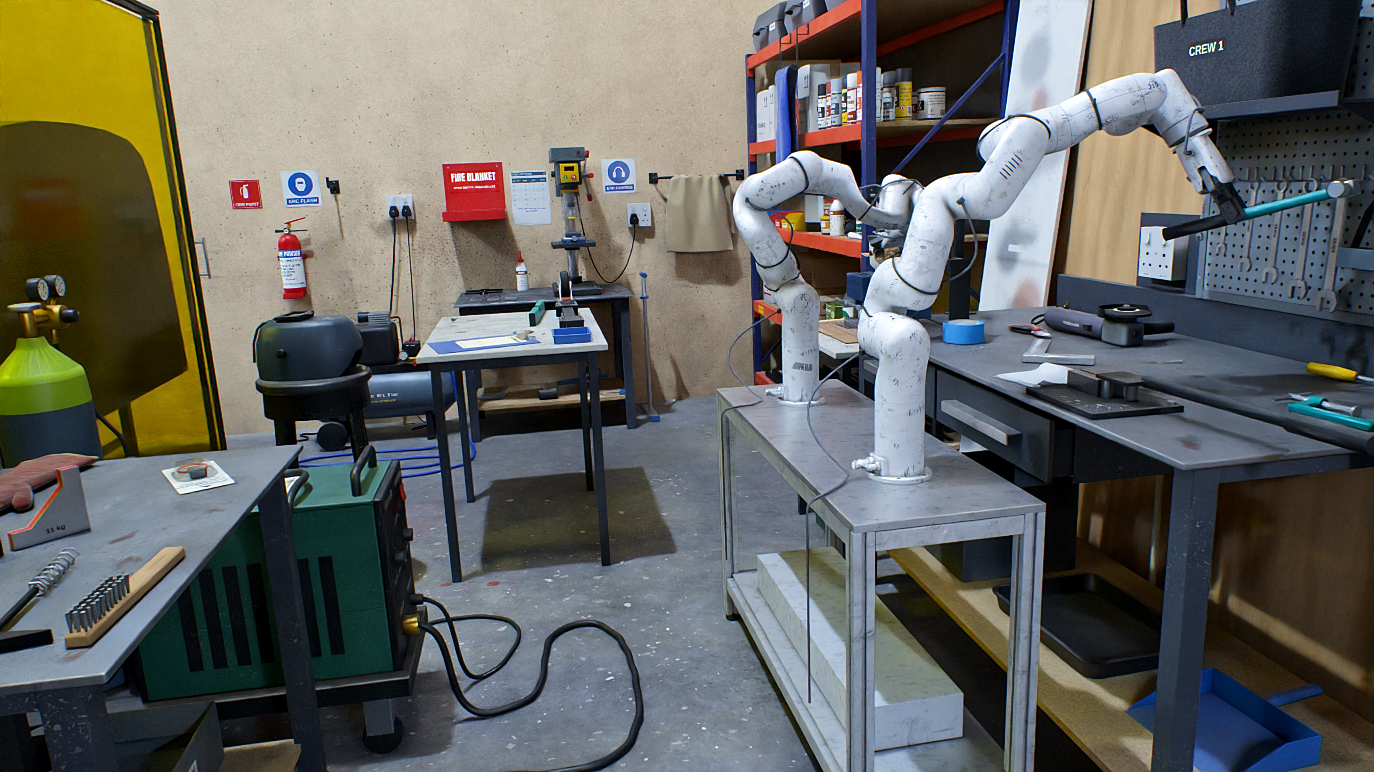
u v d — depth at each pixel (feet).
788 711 7.372
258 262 16.108
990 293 11.410
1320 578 7.083
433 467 14.219
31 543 4.392
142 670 6.614
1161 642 4.871
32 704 3.243
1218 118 6.630
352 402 9.231
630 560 10.433
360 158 16.054
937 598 7.964
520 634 8.747
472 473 13.842
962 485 5.653
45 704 3.235
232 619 6.643
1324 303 6.262
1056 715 6.182
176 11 15.078
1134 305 7.417
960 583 8.204
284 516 5.886
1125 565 9.313
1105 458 5.846
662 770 6.699
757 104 16.654
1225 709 6.156
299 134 15.798
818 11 12.961
